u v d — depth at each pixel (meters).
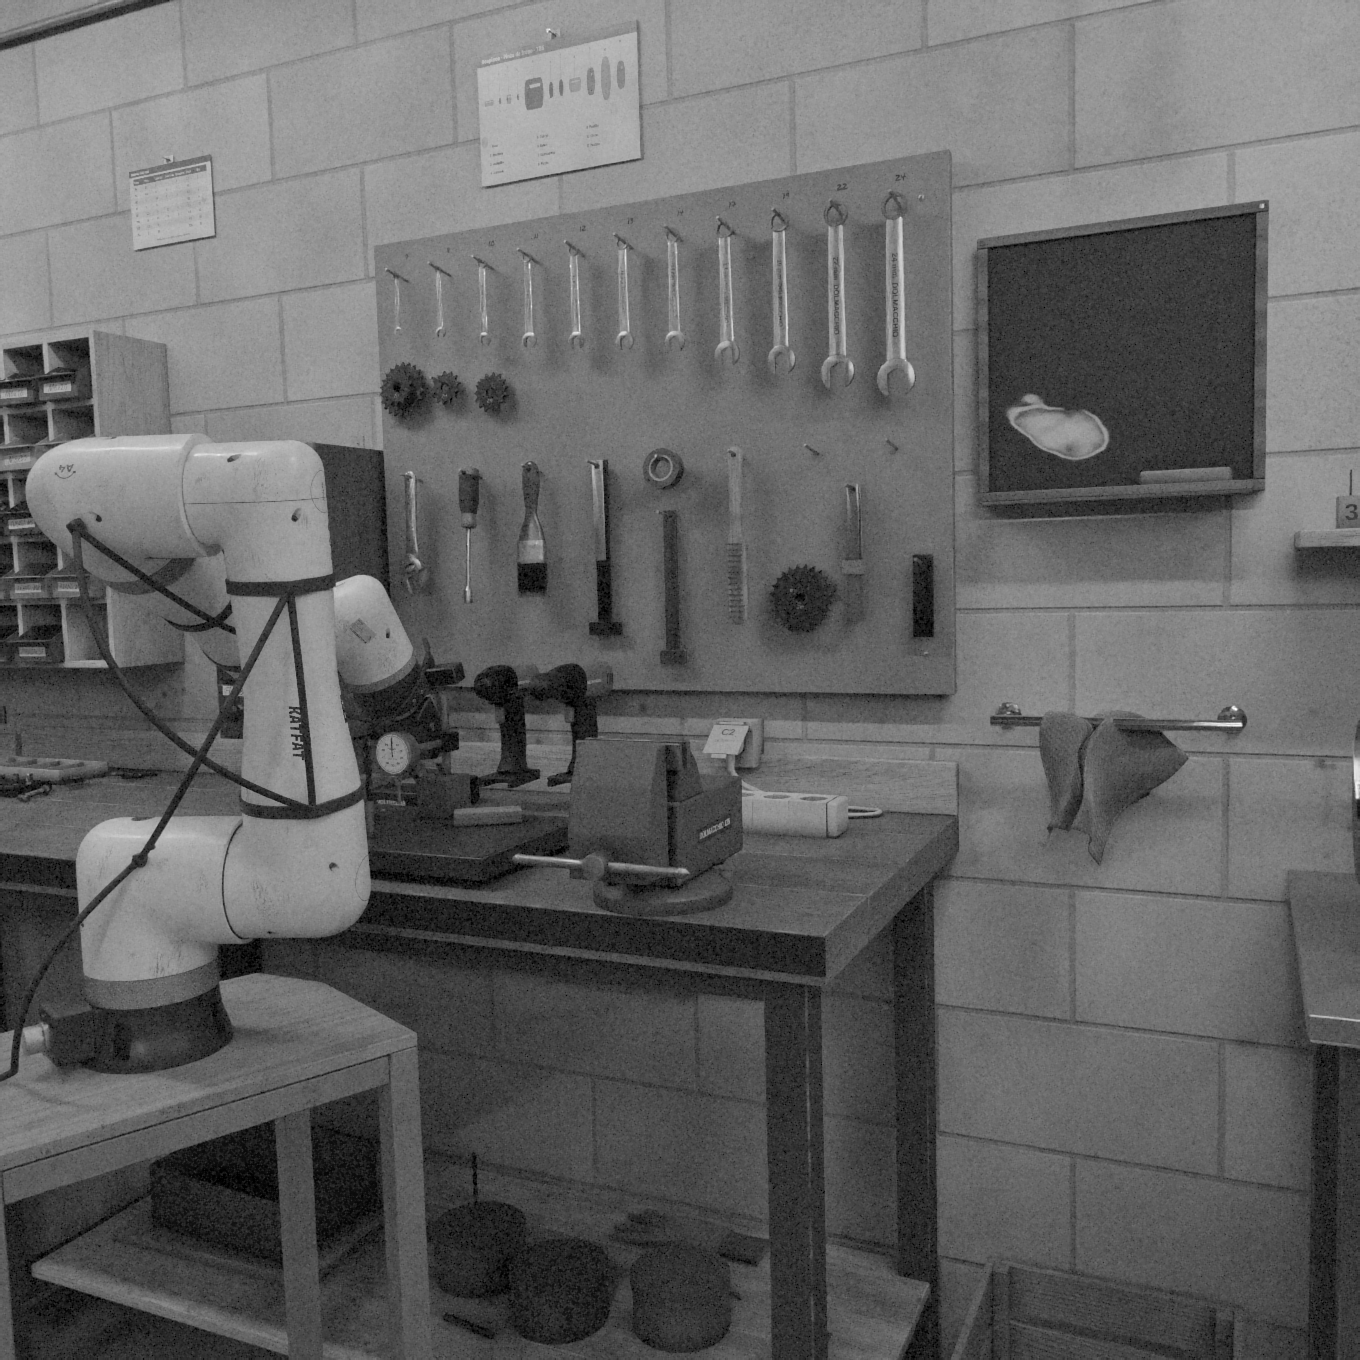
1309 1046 1.674
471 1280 1.847
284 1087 1.284
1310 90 1.574
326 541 1.255
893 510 1.816
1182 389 1.654
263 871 1.271
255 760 1.257
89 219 2.471
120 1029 1.300
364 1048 1.339
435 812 1.712
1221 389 1.634
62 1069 1.302
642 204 1.939
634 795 1.286
